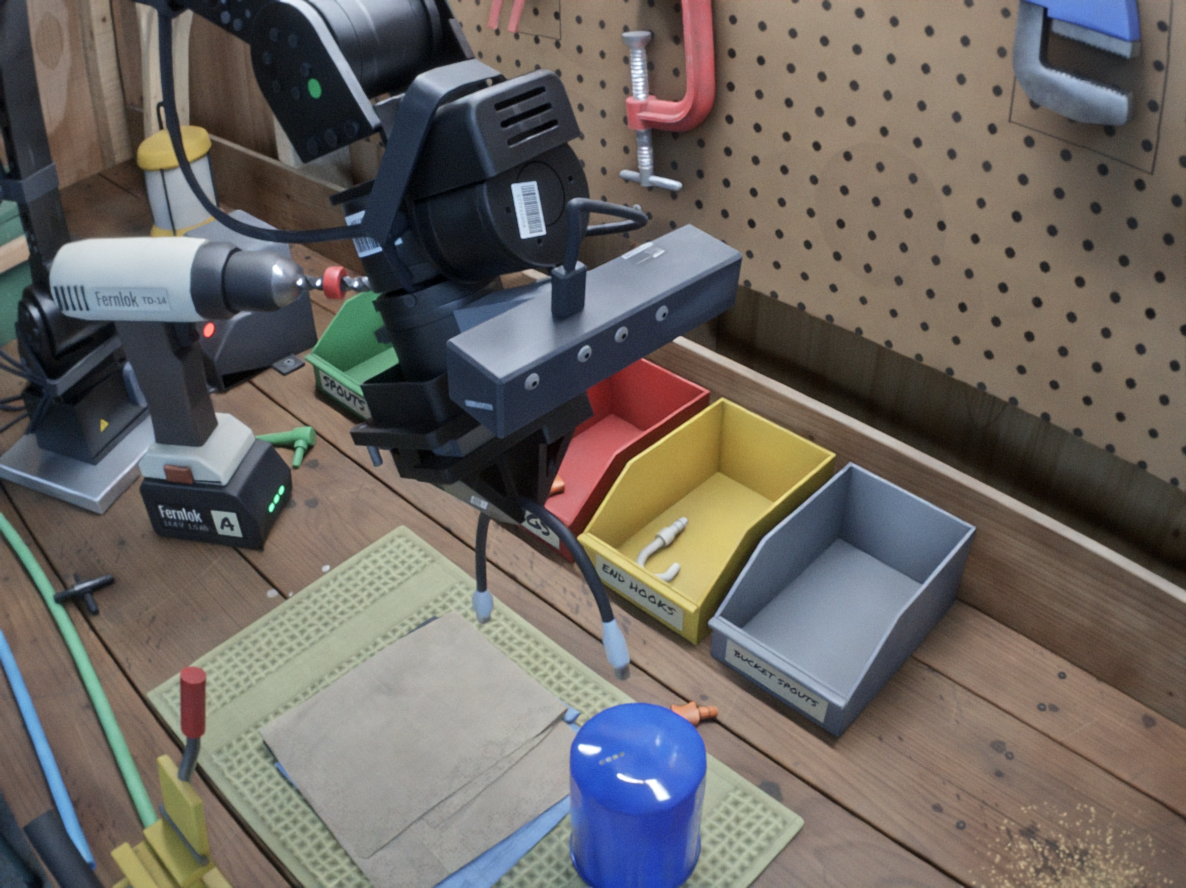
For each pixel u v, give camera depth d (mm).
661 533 783
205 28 1405
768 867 569
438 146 364
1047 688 666
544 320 346
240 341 968
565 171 393
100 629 722
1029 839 568
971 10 526
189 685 487
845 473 744
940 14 543
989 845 568
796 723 655
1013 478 776
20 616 730
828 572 762
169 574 772
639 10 708
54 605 725
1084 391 593
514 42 817
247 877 560
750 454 822
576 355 343
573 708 666
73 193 1472
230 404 963
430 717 645
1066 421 613
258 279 656
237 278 659
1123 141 496
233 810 599
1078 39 456
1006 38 519
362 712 645
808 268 715
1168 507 675
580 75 783
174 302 666
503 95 358
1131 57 444
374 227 391
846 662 690
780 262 731
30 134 685
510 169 372
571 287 340
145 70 1270
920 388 806
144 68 1271
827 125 644
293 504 841
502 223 370
